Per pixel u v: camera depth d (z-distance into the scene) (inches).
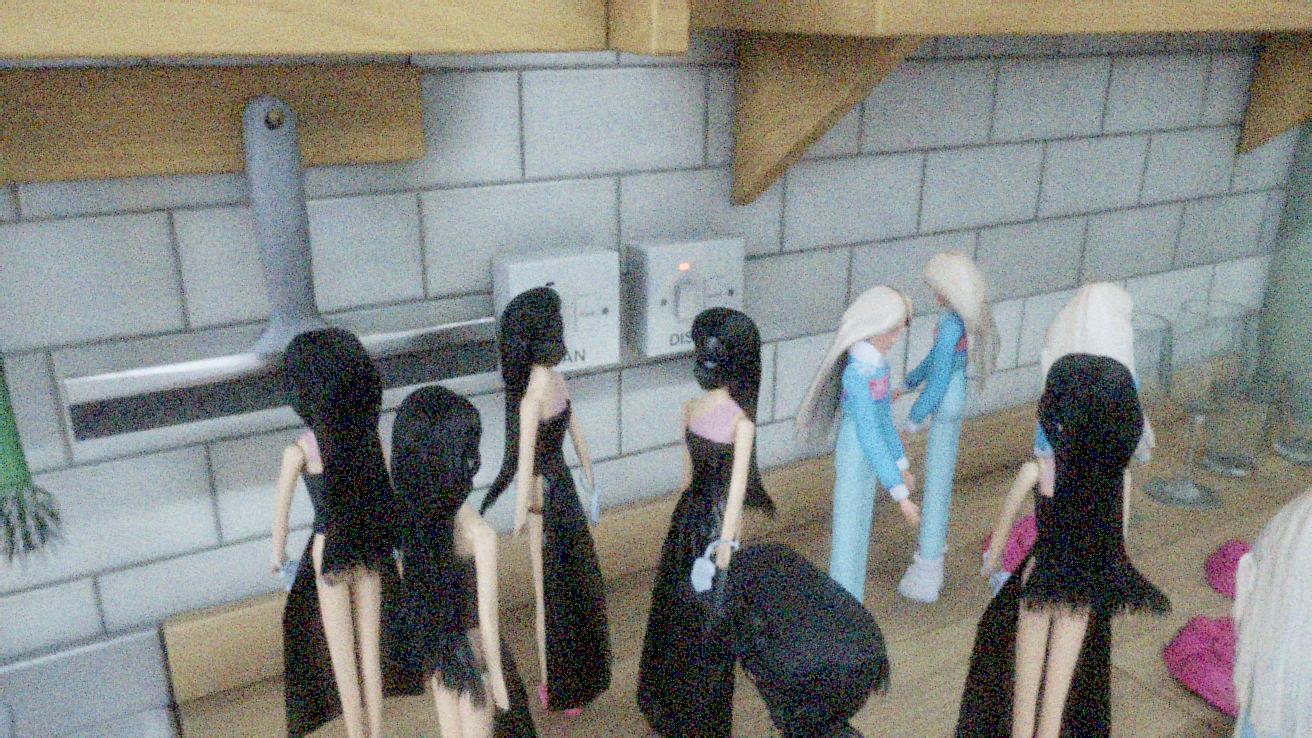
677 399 34.01
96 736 26.72
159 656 27.31
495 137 28.22
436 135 27.40
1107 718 23.67
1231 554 34.60
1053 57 37.81
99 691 26.81
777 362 35.67
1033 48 37.18
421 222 27.91
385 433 29.24
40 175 22.59
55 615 26.30
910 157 35.85
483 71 27.51
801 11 24.98
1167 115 41.97
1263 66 43.28
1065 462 20.19
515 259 28.73
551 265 28.62
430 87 26.95
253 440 27.44
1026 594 20.85
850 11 23.49
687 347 31.77
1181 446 44.79
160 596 27.48
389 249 27.70
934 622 31.90
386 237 27.56
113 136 23.05
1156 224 43.77
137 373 23.06
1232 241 46.86
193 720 27.29
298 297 24.30
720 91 31.30
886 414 27.68
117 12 16.22
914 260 37.44
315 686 25.00
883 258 36.66
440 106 27.22
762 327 34.87
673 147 31.07
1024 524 36.38
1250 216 46.96
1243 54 43.18
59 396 24.81
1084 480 20.25
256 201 23.55
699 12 28.81
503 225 29.11
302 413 20.83
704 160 31.75
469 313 29.41
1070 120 39.26
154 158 23.58
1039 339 42.26
